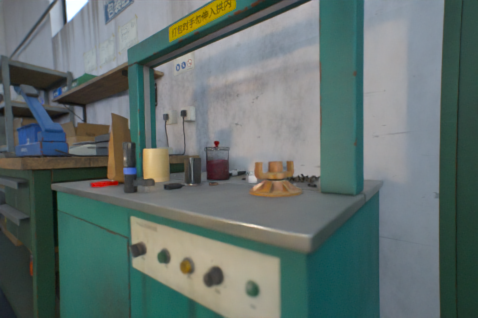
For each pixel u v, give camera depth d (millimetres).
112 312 557
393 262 806
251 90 1134
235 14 622
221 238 334
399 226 791
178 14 1441
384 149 808
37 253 812
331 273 331
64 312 771
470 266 798
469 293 803
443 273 800
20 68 2358
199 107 1360
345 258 394
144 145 957
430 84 728
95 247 606
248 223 291
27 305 1029
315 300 280
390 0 782
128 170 543
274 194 467
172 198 469
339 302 365
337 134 474
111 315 561
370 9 817
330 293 327
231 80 1207
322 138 493
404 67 765
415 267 770
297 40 982
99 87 1788
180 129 1474
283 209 360
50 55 2953
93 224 614
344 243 387
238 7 612
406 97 765
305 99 972
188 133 1428
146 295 466
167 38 799
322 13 482
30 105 993
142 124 949
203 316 365
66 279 751
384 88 801
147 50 876
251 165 1153
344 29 458
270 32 1058
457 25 756
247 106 1153
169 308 420
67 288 748
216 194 510
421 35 737
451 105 769
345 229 392
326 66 482
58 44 2760
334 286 343
